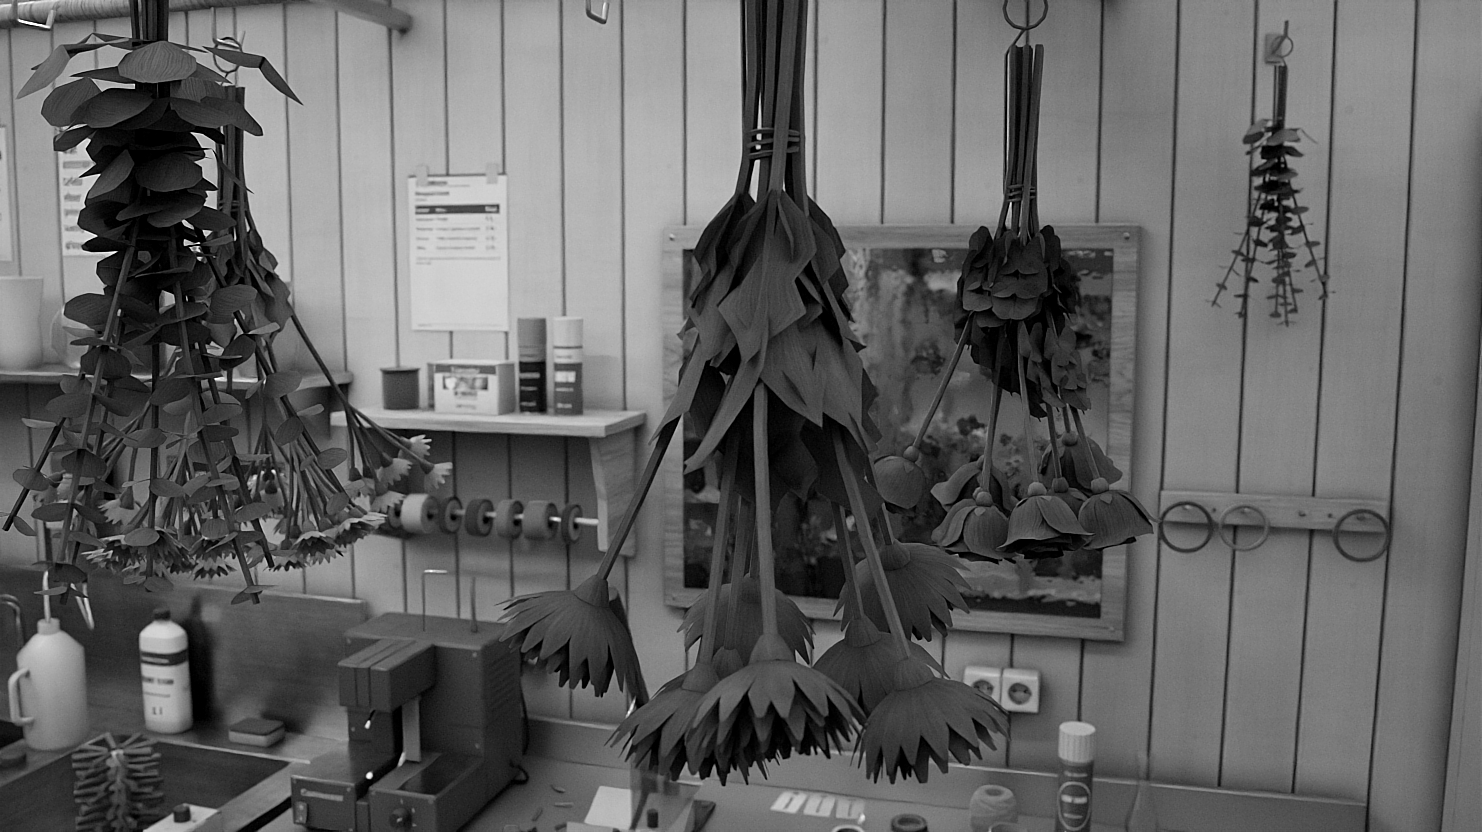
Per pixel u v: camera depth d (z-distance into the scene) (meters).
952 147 2.040
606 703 2.325
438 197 2.306
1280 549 1.962
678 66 2.151
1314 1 1.860
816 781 2.185
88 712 2.451
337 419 2.190
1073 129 1.980
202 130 0.656
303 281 2.410
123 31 2.467
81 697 2.421
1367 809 1.974
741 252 0.524
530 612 0.547
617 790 2.044
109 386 0.625
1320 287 1.903
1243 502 1.954
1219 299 1.947
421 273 2.333
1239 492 1.972
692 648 2.264
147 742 2.228
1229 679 2.006
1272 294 1.924
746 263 0.527
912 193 2.063
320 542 1.021
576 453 2.286
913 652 0.576
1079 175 1.986
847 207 2.097
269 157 2.401
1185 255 1.954
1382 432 1.900
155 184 0.604
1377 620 1.931
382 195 2.340
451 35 2.265
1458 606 1.895
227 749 2.406
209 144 2.438
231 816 2.108
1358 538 1.926
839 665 0.571
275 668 2.487
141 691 2.594
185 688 2.492
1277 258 1.863
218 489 0.612
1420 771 1.936
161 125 0.613
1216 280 1.945
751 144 0.535
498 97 2.252
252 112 2.401
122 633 2.591
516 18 2.225
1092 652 2.064
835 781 2.175
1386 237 1.868
